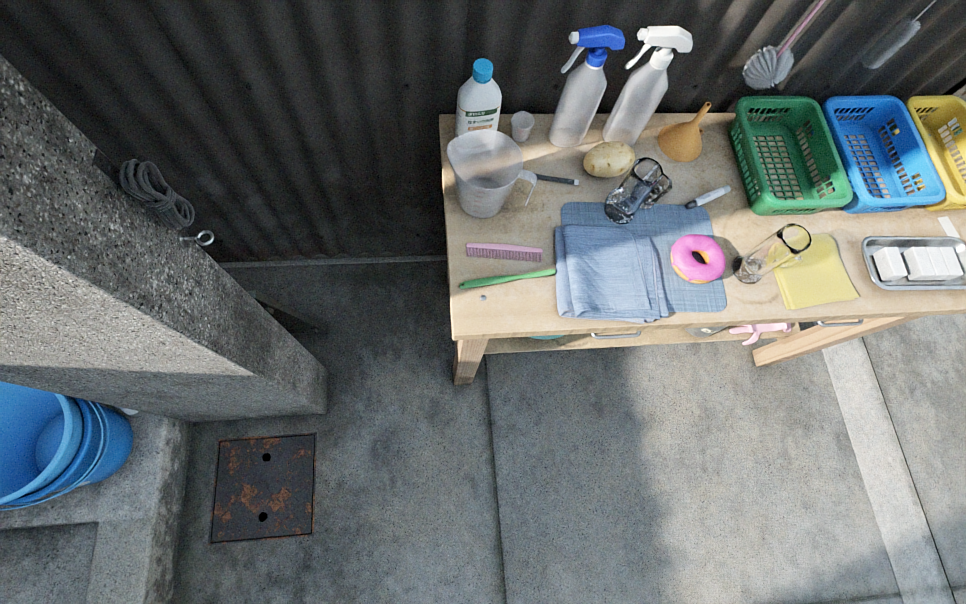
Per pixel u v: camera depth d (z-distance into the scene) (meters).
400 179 1.269
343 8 0.791
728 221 0.984
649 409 1.605
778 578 1.464
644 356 1.666
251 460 1.456
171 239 0.633
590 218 0.958
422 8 0.808
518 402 1.578
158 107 0.963
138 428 1.320
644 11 0.841
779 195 1.017
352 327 1.617
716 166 1.029
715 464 1.563
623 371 1.642
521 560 1.423
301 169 1.189
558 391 1.601
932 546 1.532
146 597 1.205
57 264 0.440
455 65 0.918
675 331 1.512
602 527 1.471
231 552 1.370
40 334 0.613
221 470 1.440
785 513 1.529
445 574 1.395
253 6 0.770
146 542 1.232
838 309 0.937
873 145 1.080
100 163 0.497
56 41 0.806
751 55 0.938
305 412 1.453
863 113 1.069
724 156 1.039
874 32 0.913
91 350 0.694
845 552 1.504
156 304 0.591
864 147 1.079
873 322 1.233
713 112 1.093
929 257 0.956
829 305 0.938
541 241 0.934
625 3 0.810
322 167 1.173
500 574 1.408
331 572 1.373
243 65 0.874
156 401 1.103
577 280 0.873
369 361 1.583
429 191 1.332
